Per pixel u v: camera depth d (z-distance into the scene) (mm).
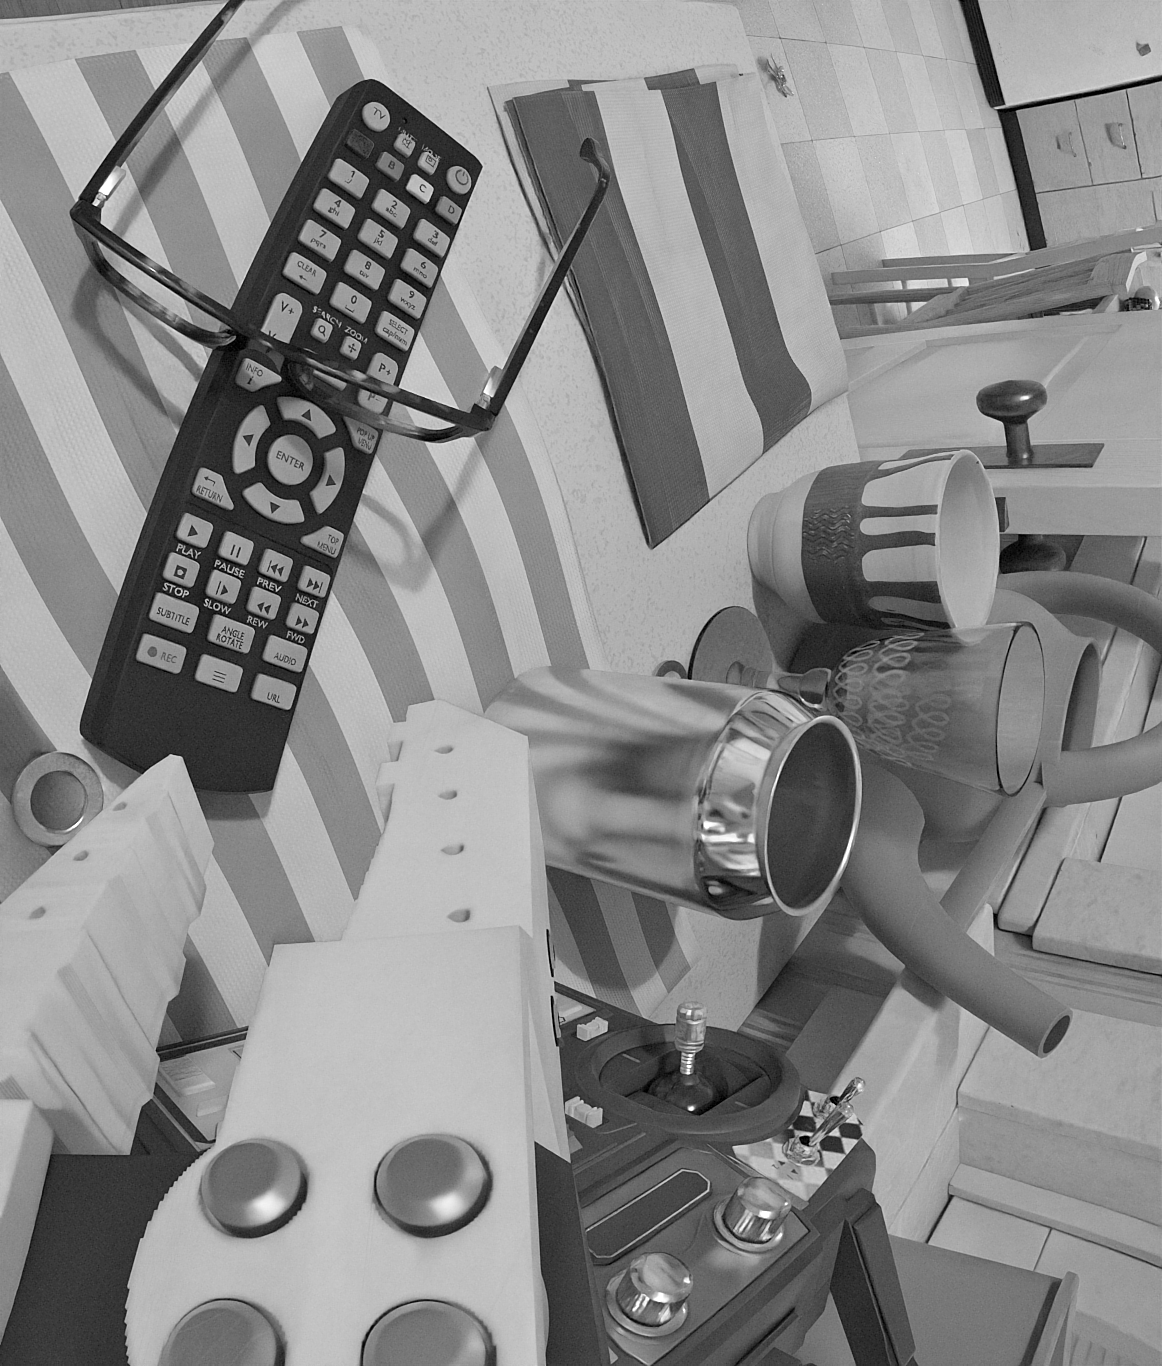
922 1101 317
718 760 228
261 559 216
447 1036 51
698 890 233
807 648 442
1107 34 2844
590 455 332
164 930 93
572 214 309
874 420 840
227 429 206
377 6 245
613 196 326
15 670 191
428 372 275
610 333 328
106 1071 75
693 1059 228
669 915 385
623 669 354
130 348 206
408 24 255
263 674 218
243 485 211
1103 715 545
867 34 2460
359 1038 51
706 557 389
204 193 214
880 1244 184
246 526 212
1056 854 456
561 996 273
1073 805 484
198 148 210
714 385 380
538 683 289
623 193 330
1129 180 3229
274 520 217
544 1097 64
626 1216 164
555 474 318
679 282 358
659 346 351
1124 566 707
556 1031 83
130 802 98
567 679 285
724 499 396
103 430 203
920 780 382
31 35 173
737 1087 231
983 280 2009
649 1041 251
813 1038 408
